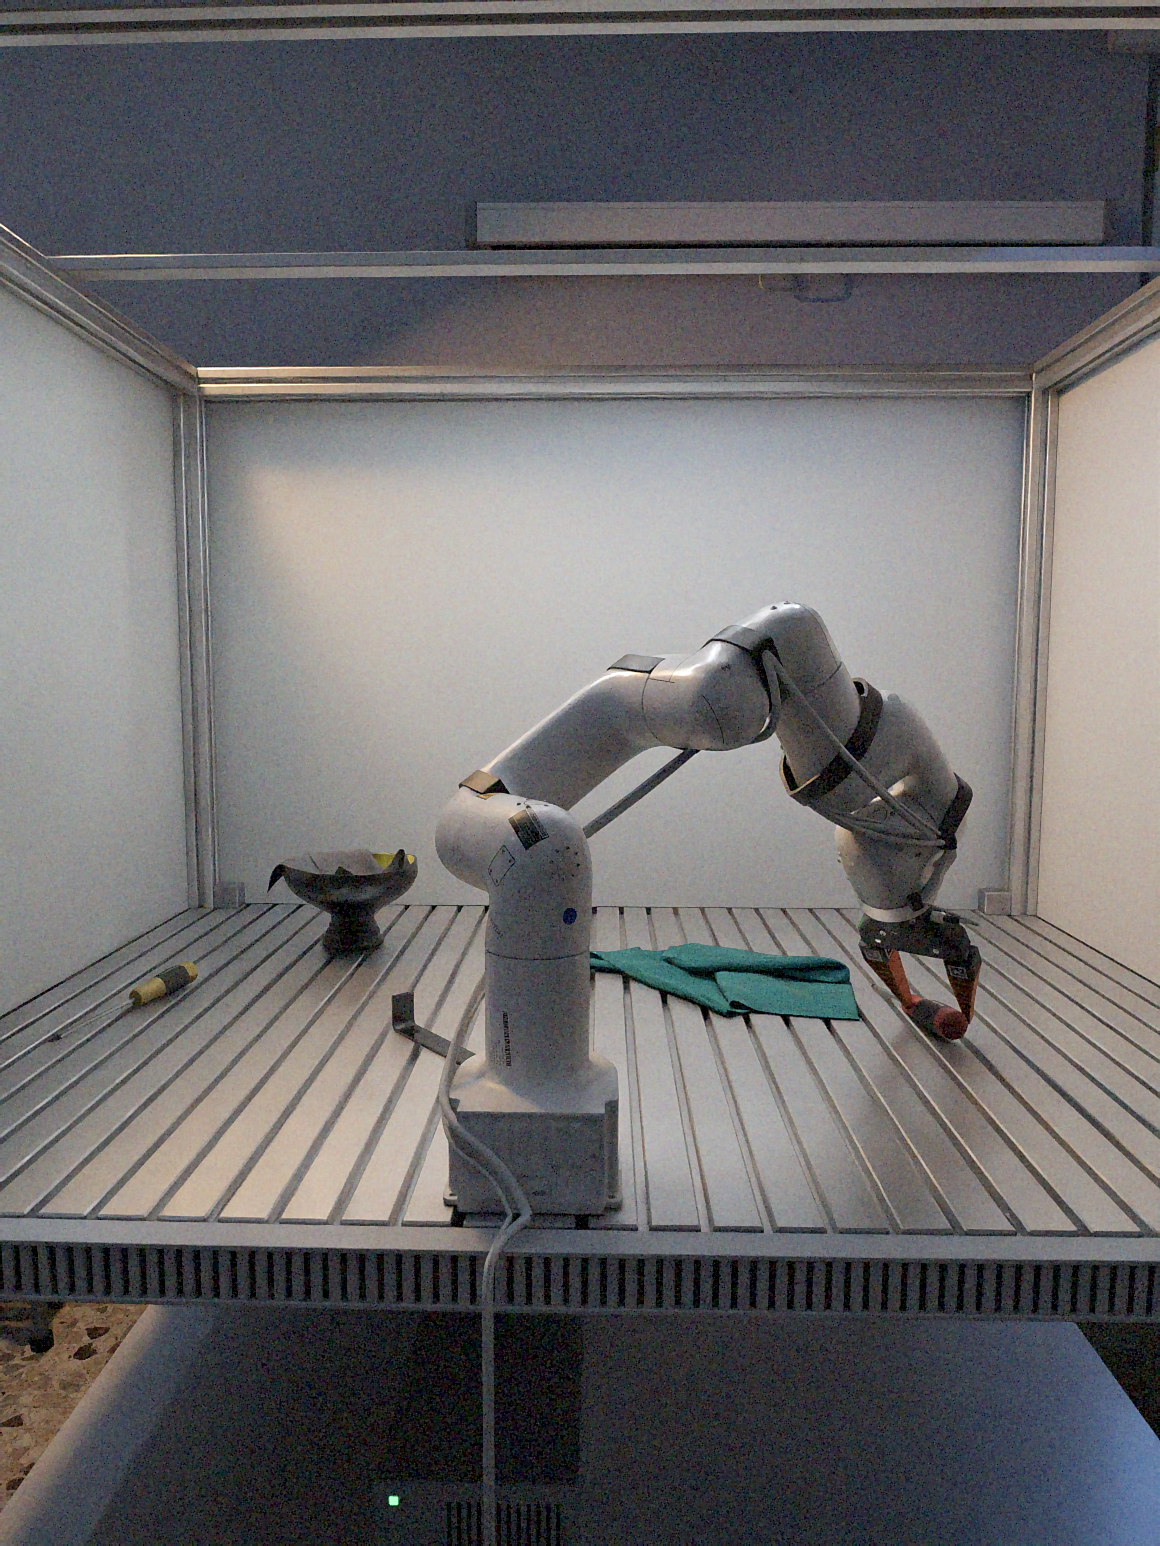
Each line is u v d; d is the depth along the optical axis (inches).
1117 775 56.06
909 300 88.42
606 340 89.19
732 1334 58.57
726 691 33.21
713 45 86.75
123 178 88.62
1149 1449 49.73
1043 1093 38.52
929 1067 41.06
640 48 86.88
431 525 66.75
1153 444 52.44
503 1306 28.47
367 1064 42.58
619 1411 52.44
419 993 50.35
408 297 89.14
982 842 67.65
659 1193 31.16
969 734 67.01
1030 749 65.78
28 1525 45.15
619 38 86.83
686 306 88.80
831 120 87.15
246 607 67.60
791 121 87.22
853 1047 43.24
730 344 89.04
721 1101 37.82
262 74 87.61
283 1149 33.95
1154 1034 44.75
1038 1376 54.99
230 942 59.60
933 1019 44.01
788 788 37.39
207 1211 30.03
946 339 88.67
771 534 66.18
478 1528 42.49
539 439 66.05
